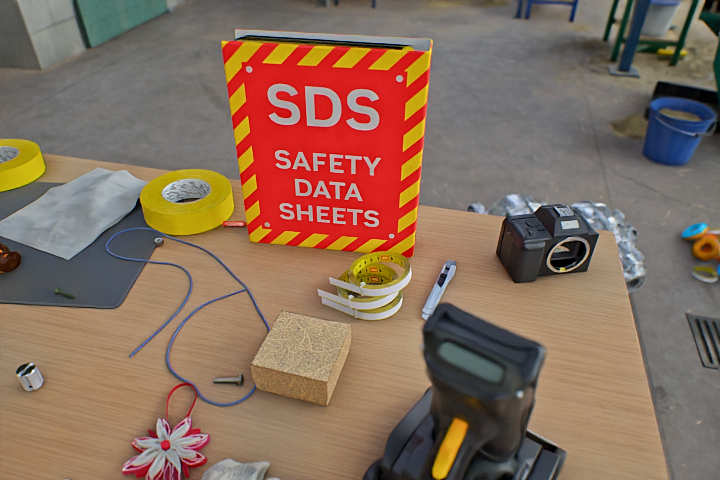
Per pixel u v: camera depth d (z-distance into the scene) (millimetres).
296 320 653
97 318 718
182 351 672
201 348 677
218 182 926
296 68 673
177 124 3200
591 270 801
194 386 625
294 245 846
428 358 370
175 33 4678
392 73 658
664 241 2287
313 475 542
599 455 561
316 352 613
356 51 649
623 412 603
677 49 3967
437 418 451
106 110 3360
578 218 757
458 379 358
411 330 702
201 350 674
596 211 1992
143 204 865
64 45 4097
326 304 738
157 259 819
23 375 609
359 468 549
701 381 1698
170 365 655
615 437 578
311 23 4944
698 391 1667
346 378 640
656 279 2090
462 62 4100
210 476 509
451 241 858
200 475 542
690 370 1733
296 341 626
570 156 2895
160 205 864
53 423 589
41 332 697
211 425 588
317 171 758
